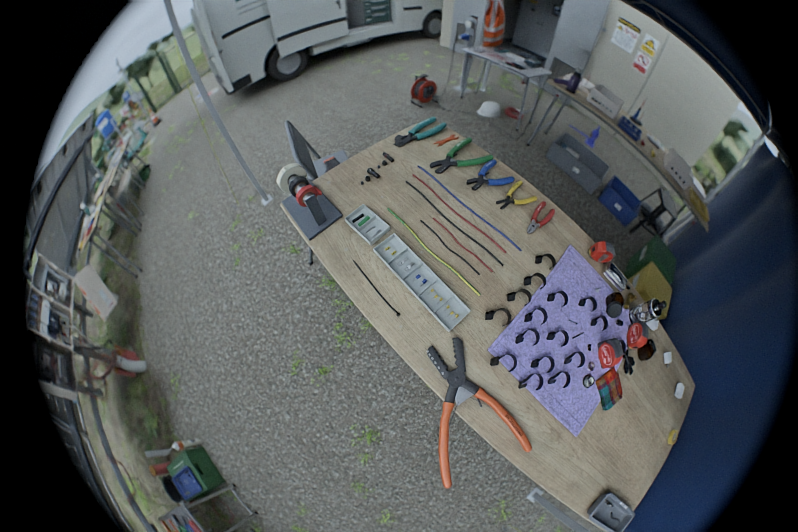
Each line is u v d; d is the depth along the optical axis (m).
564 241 0.728
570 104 2.675
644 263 1.312
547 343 0.592
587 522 0.771
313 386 1.243
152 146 2.557
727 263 0.611
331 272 0.666
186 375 1.164
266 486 0.931
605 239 1.701
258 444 1.054
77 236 0.892
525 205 0.780
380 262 0.681
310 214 0.729
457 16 2.629
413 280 0.654
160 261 1.522
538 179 1.919
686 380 0.499
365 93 2.464
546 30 3.040
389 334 0.604
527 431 0.502
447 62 3.024
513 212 0.764
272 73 2.500
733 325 0.416
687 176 0.912
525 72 1.589
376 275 0.665
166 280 1.449
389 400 1.234
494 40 1.808
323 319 1.404
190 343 1.265
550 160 2.034
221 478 0.869
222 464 0.938
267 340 1.332
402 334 0.605
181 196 1.847
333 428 1.151
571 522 0.545
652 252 1.221
